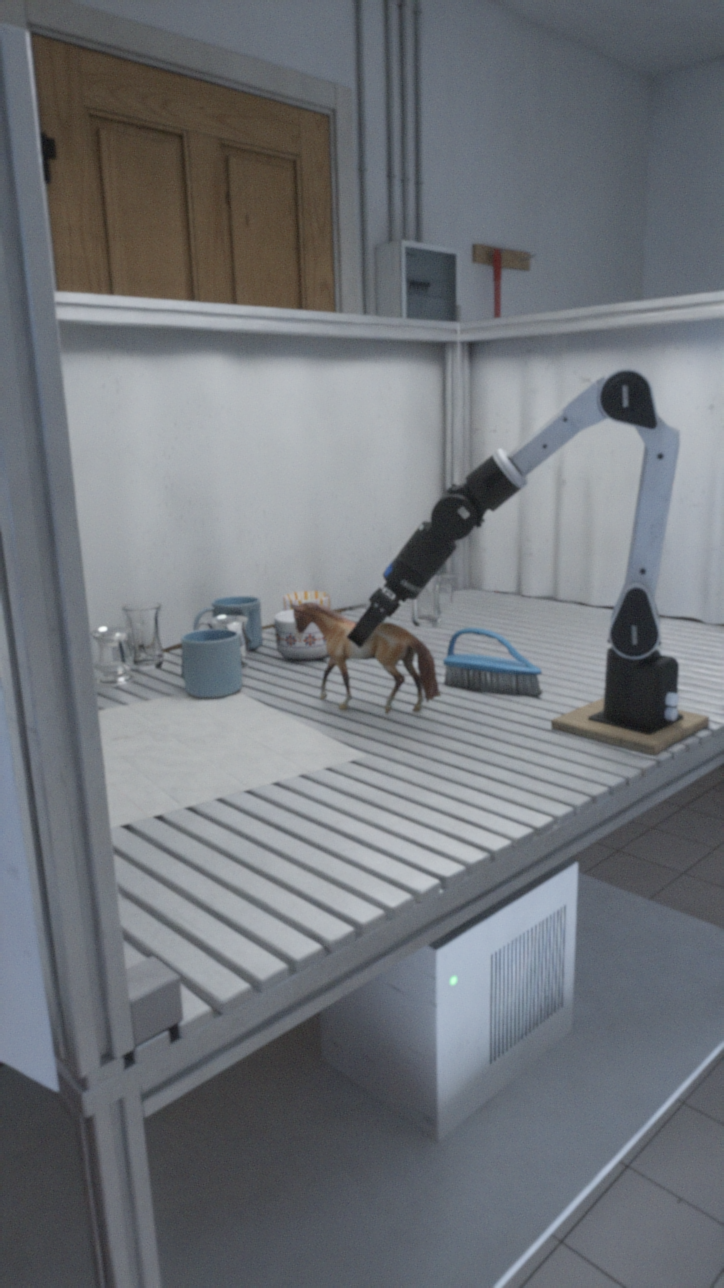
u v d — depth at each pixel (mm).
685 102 3407
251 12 2216
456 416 2038
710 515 1717
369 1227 1180
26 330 485
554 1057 1482
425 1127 1329
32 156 465
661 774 1083
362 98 2479
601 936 1819
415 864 844
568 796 981
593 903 1942
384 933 766
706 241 3452
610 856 2622
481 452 2069
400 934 782
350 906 772
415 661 1544
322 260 2494
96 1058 582
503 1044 1396
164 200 2138
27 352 488
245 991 664
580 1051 1494
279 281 2409
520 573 2062
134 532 1574
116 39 1975
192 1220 1197
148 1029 610
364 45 2478
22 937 547
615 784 1010
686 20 2970
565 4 2831
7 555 499
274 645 1666
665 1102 1379
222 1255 1145
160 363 1572
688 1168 1538
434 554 1179
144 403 1560
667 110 3460
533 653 1563
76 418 1479
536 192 3100
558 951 1470
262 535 1786
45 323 483
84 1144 626
